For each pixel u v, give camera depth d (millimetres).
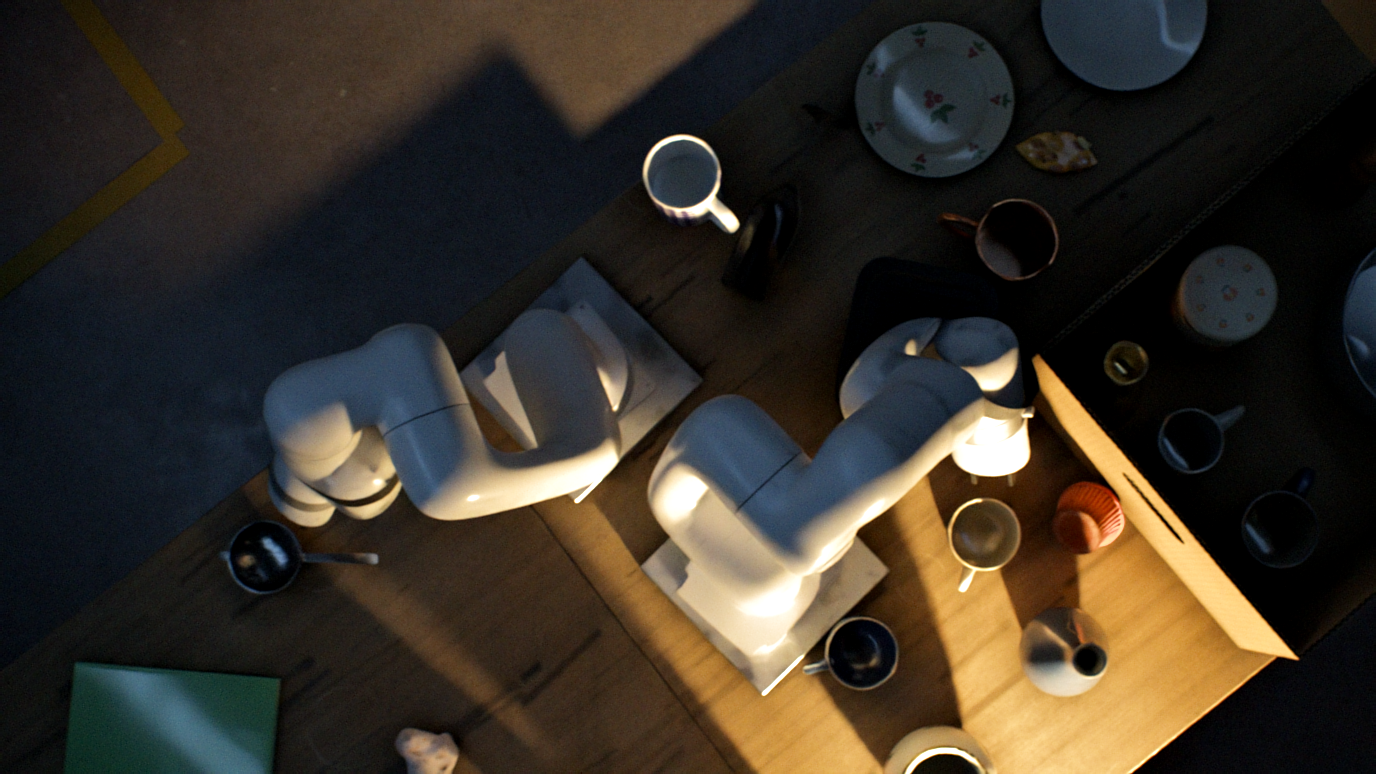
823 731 1936
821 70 1997
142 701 1937
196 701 1937
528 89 2918
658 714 1939
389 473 1624
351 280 2896
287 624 1953
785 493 1466
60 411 2884
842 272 1977
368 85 2923
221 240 2904
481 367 1957
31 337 2895
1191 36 1977
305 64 2927
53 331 2895
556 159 2908
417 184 2908
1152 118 1988
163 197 2911
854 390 1546
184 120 2922
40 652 1954
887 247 1979
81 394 2886
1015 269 1973
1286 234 1968
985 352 1584
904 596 1947
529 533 1958
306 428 1486
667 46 2921
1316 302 1961
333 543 1960
